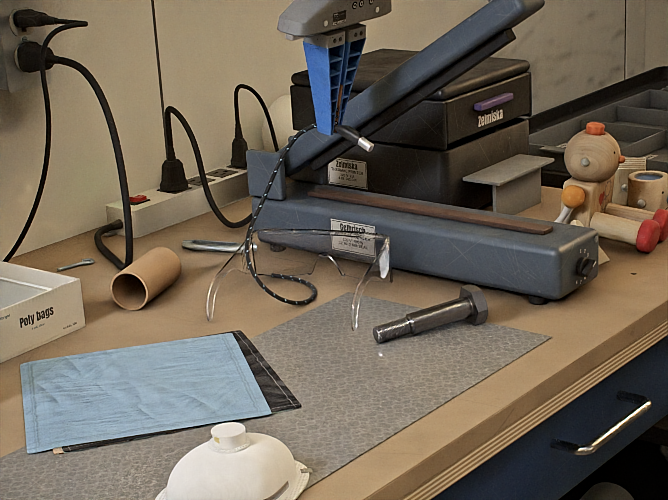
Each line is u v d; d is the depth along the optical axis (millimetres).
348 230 1507
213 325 1379
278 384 1224
